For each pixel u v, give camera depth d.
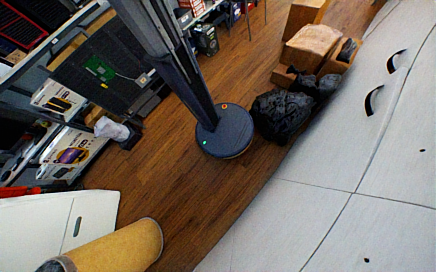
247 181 0.974
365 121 0.318
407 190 0.142
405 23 0.466
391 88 0.282
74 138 1.134
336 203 0.242
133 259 0.665
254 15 1.808
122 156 1.384
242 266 0.368
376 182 0.192
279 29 1.548
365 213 0.173
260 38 1.561
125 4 0.203
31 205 0.588
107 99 1.034
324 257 0.181
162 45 0.298
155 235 0.908
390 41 0.489
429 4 0.410
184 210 1.005
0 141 0.773
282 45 1.423
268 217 0.480
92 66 0.843
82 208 0.847
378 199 0.168
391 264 0.112
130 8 0.211
